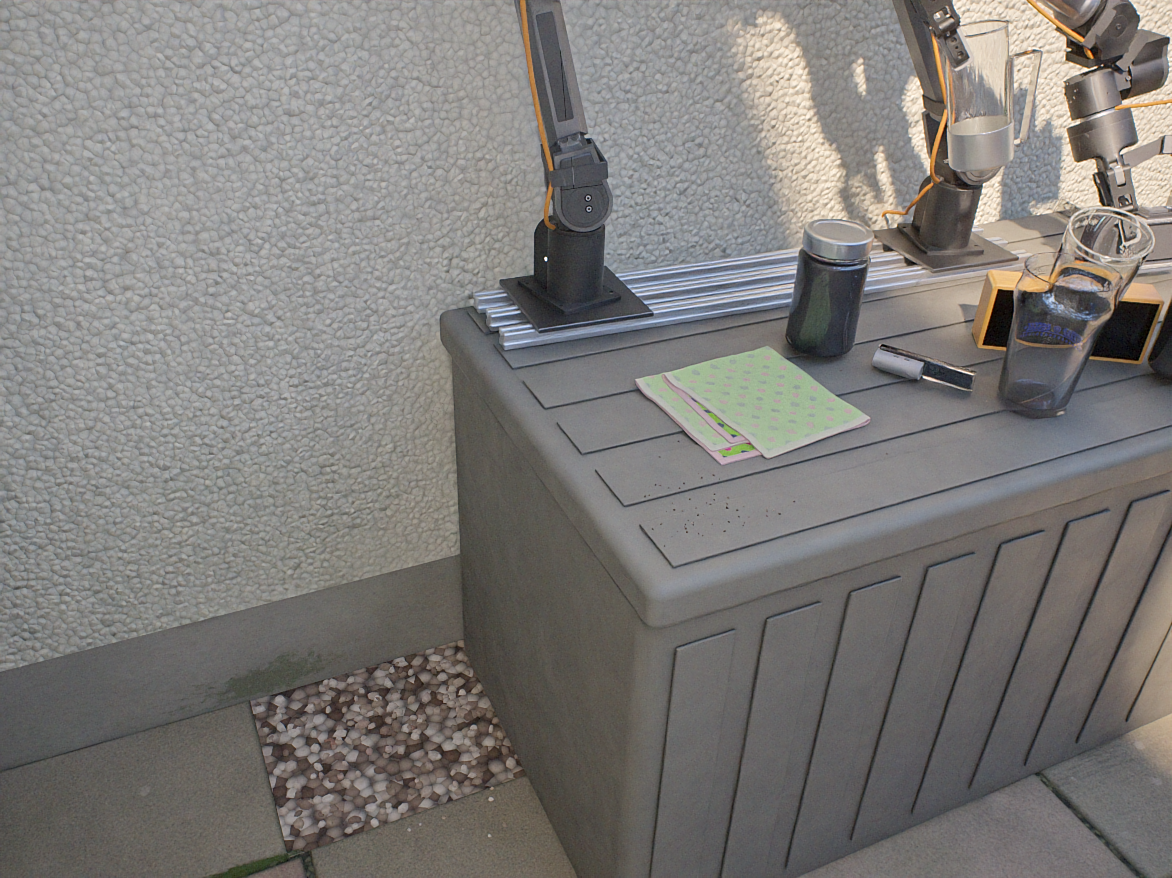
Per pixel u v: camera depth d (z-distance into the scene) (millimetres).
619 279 1210
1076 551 1067
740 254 1379
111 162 989
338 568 1363
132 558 1223
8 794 1268
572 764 1107
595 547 877
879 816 1192
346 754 1345
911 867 1229
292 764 1324
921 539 902
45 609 1208
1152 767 1368
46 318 1038
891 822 1214
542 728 1186
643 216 1282
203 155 1022
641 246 1304
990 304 1122
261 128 1032
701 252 1350
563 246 1106
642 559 821
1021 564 1033
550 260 1129
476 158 1147
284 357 1172
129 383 1110
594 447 951
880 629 983
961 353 1138
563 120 1032
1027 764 1296
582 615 975
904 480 923
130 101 969
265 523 1277
